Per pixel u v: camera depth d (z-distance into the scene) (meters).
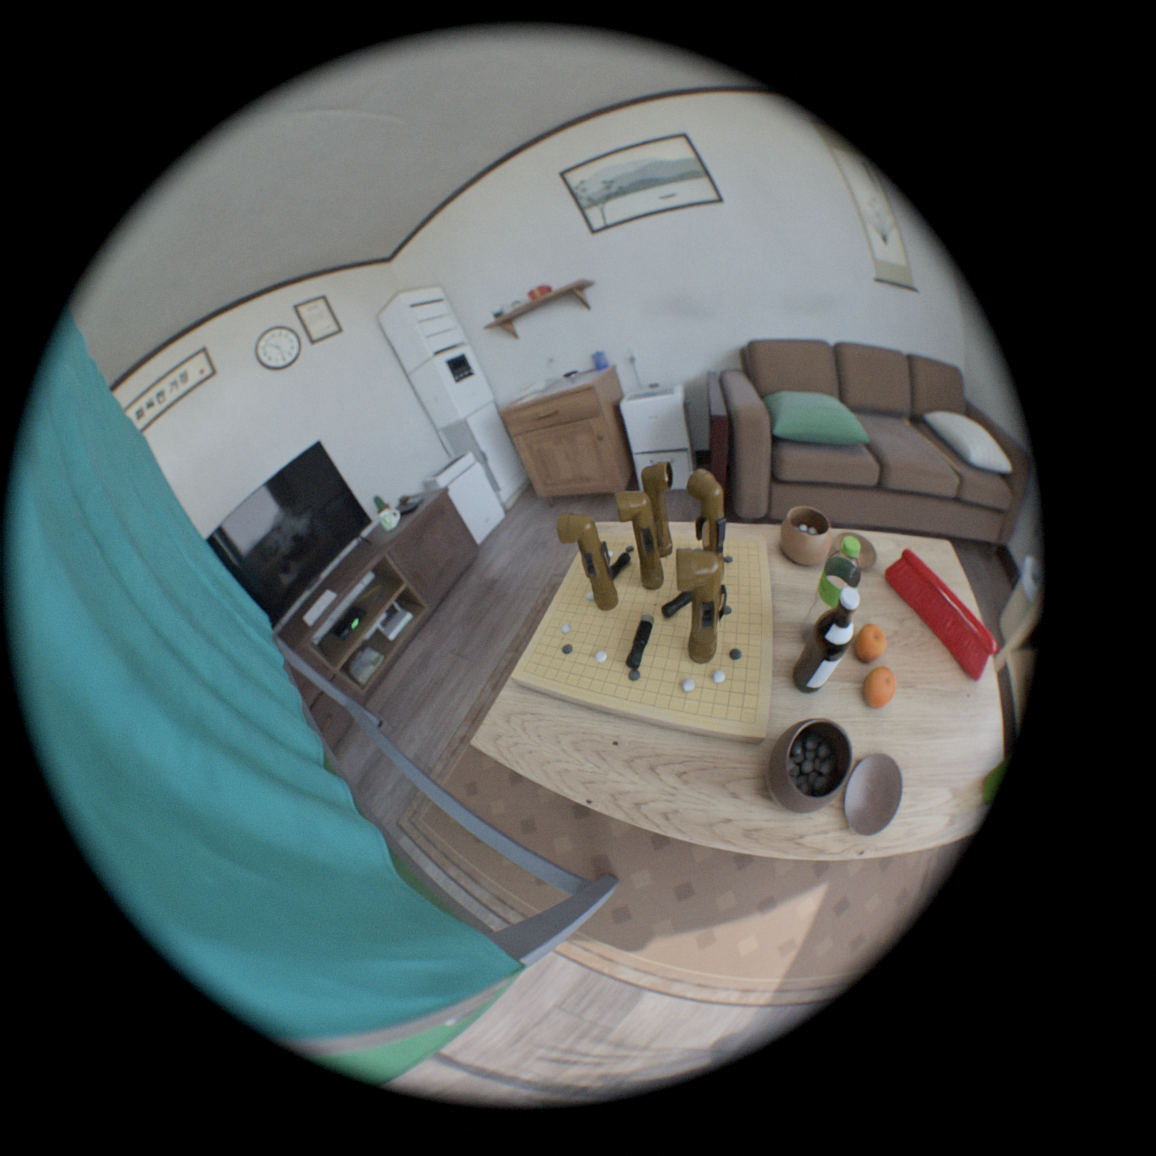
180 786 0.055
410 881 0.154
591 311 1.325
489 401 2.014
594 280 1.173
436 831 0.730
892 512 0.519
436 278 1.495
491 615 1.454
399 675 1.391
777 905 0.206
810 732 0.241
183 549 0.334
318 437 1.411
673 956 0.232
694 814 0.268
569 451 1.591
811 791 0.183
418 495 1.777
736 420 0.779
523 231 1.069
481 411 1.963
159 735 0.061
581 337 1.475
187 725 0.090
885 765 0.127
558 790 0.378
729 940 0.200
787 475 0.763
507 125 0.373
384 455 1.787
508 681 0.575
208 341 0.693
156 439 0.606
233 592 0.586
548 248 1.114
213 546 0.859
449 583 1.697
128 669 0.059
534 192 0.838
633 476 1.878
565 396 1.363
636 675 0.434
